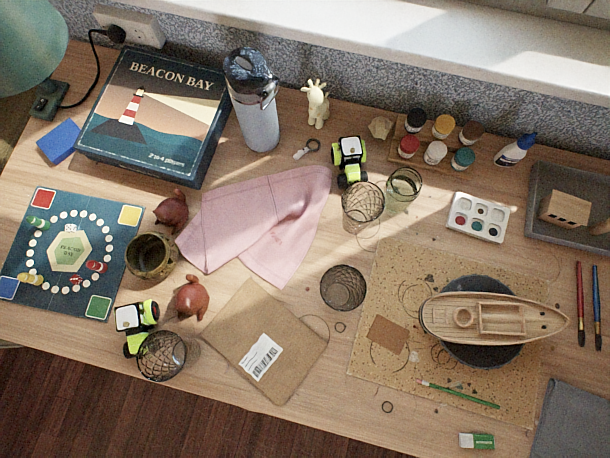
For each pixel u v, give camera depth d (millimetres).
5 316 763
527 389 725
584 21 665
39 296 769
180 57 932
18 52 410
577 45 664
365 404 720
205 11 686
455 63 655
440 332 694
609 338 753
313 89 736
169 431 1384
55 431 1383
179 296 718
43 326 757
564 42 666
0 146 1034
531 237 804
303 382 730
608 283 782
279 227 804
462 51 660
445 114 800
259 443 1374
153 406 1406
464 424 711
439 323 698
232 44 839
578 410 709
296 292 776
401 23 676
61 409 1403
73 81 910
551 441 694
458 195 820
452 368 735
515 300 708
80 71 918
